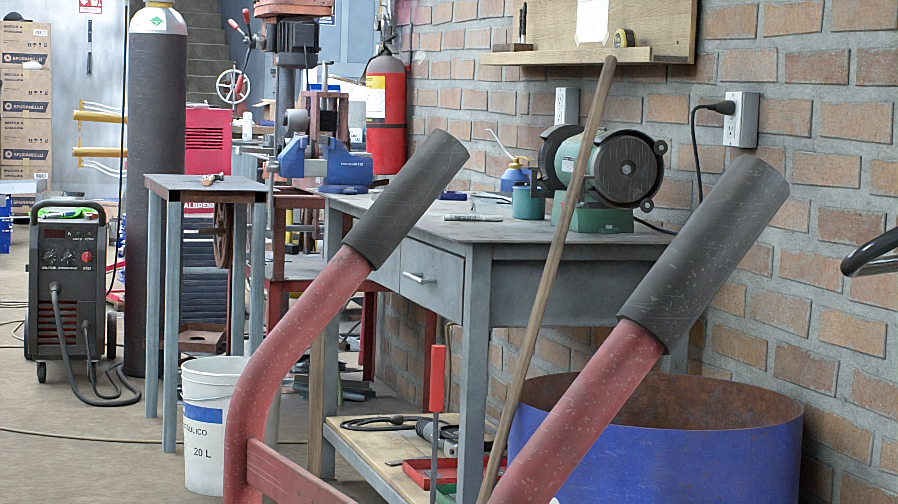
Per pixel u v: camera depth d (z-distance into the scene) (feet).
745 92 10.507
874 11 9.214
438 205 13.336
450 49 17.367
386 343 19.940
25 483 14.482
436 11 17.884
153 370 17.472
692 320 2.276
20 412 17.531
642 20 12.163
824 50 9.776
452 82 17.314
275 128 20.564
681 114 11.700
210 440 14.223
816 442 9.841
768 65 10.436
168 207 15.647
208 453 14.249
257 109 49.798
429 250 11.484
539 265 10.863
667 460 8.863
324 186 14.400
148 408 17.502
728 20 10.988
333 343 14.888
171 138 19.550
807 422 9.923
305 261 18.667
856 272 7.753
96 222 18.871
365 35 49.503
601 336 13.158
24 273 29.901
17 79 39.201
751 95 10.524
